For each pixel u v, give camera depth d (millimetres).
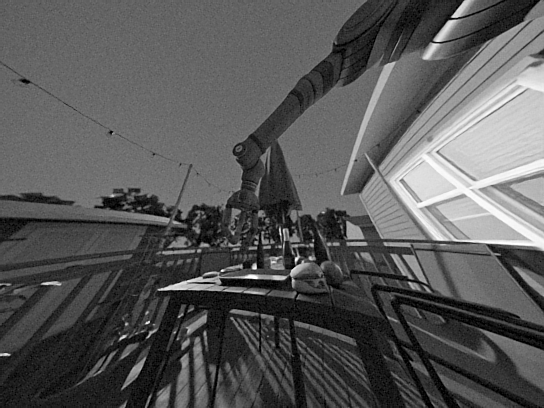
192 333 1654
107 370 978
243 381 1070
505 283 777
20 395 1066
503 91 1252
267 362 1180
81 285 1185
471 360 801
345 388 1041
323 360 1203
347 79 368
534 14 256
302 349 1289
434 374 586
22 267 1037
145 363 521
